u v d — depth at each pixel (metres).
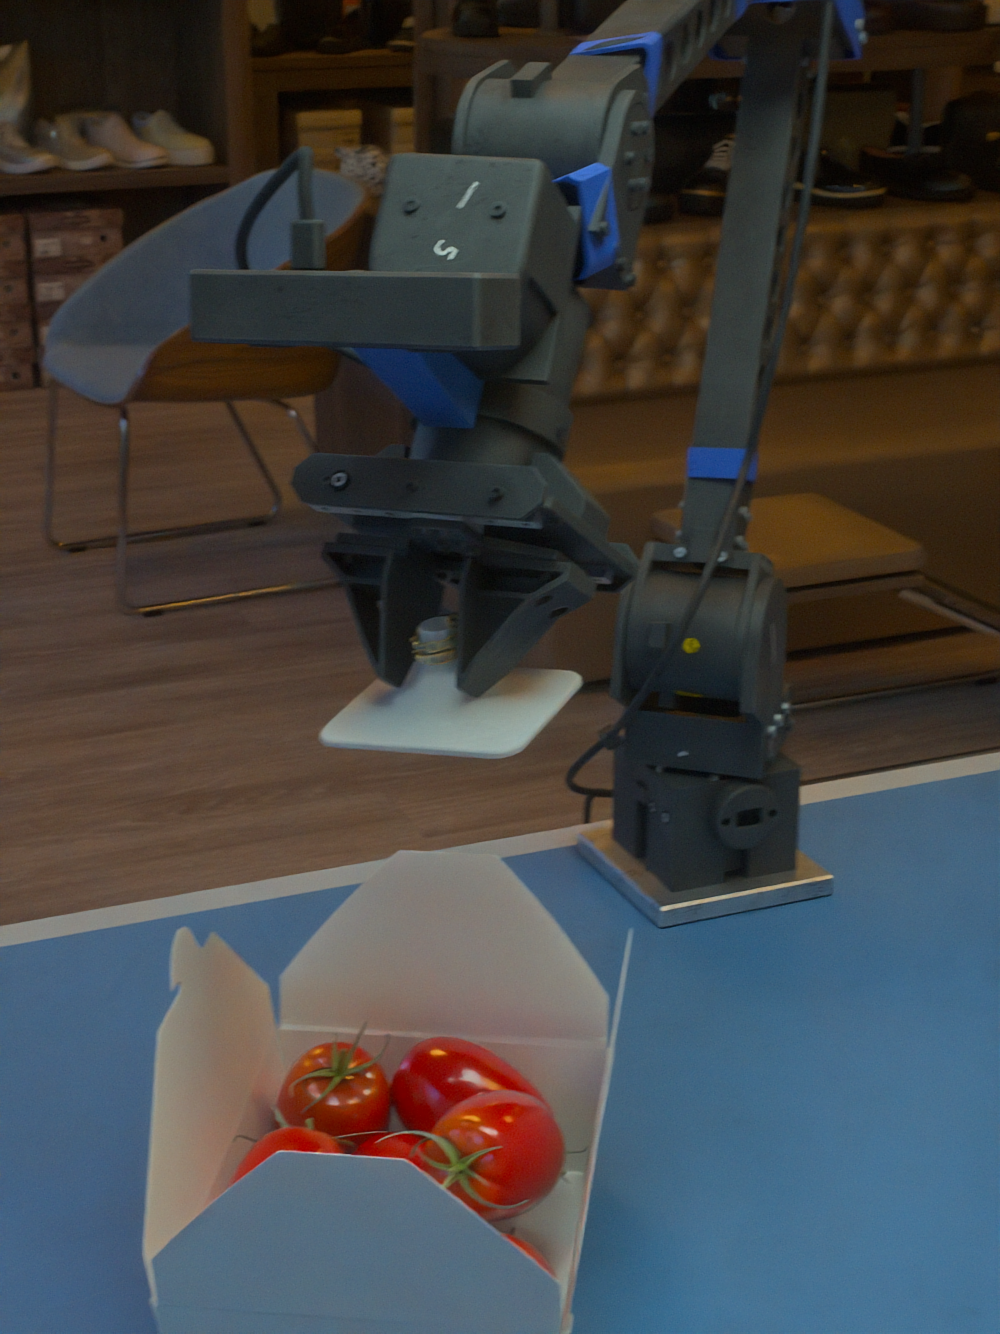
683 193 4.318
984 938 1.290
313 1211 0.821
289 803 3.383
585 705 3.767
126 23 6.141
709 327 1.290
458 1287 0.838
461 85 6.076
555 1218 1.025
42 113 6.131
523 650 0.869
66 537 4.664
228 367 4.080
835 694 3.753
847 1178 1.059
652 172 4.543
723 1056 1.164
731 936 1.291
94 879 3.136
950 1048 1.173
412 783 3.455
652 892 1.313
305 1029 1.060
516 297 0.781
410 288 0.772
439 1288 0.840
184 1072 0.920
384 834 3.278
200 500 4.926
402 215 0.830
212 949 0.972
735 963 1.260
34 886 3.114
